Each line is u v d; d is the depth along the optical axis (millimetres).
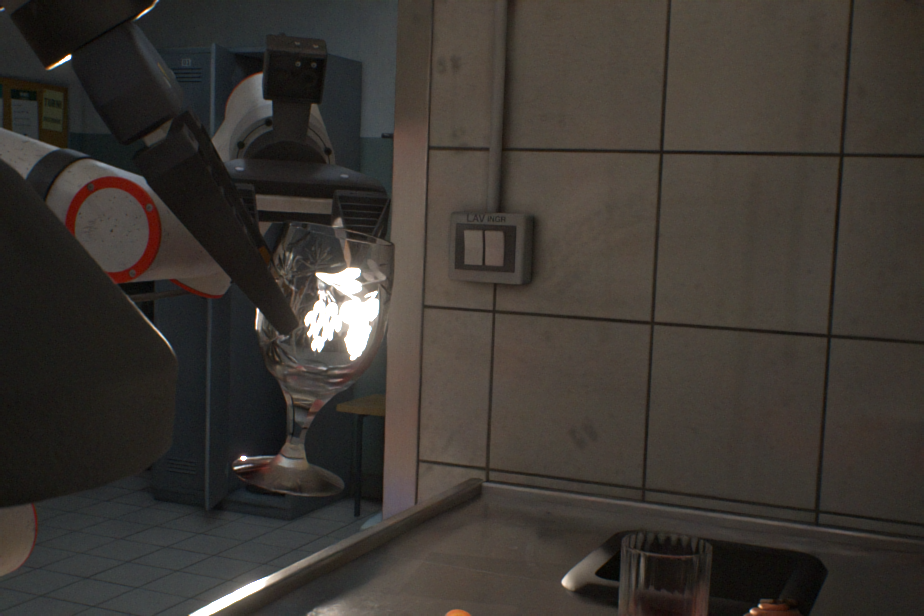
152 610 3524
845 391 1315
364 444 4965
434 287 1500
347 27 4841
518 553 1202
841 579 1155
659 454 1403
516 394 1468
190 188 559
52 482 119
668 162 1372
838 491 1326
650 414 1403
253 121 892
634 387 1408
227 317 4537
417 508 1310
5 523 1160
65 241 135
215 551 4135
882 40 1271
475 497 1428
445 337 1499
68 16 564
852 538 1283
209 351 4323
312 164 864
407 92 1488
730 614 1029
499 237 1416
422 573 1125
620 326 1409
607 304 1413
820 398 1327
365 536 1193
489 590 1082
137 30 602
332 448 4820
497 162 1433
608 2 1384
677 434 1393
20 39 5021
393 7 4754
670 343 1387
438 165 1484
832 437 1324
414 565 1149
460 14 1457
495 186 1436
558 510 1380
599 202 1407
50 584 3723
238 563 4009
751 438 1360
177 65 4584
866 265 1296
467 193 1472
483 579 1113
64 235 136
